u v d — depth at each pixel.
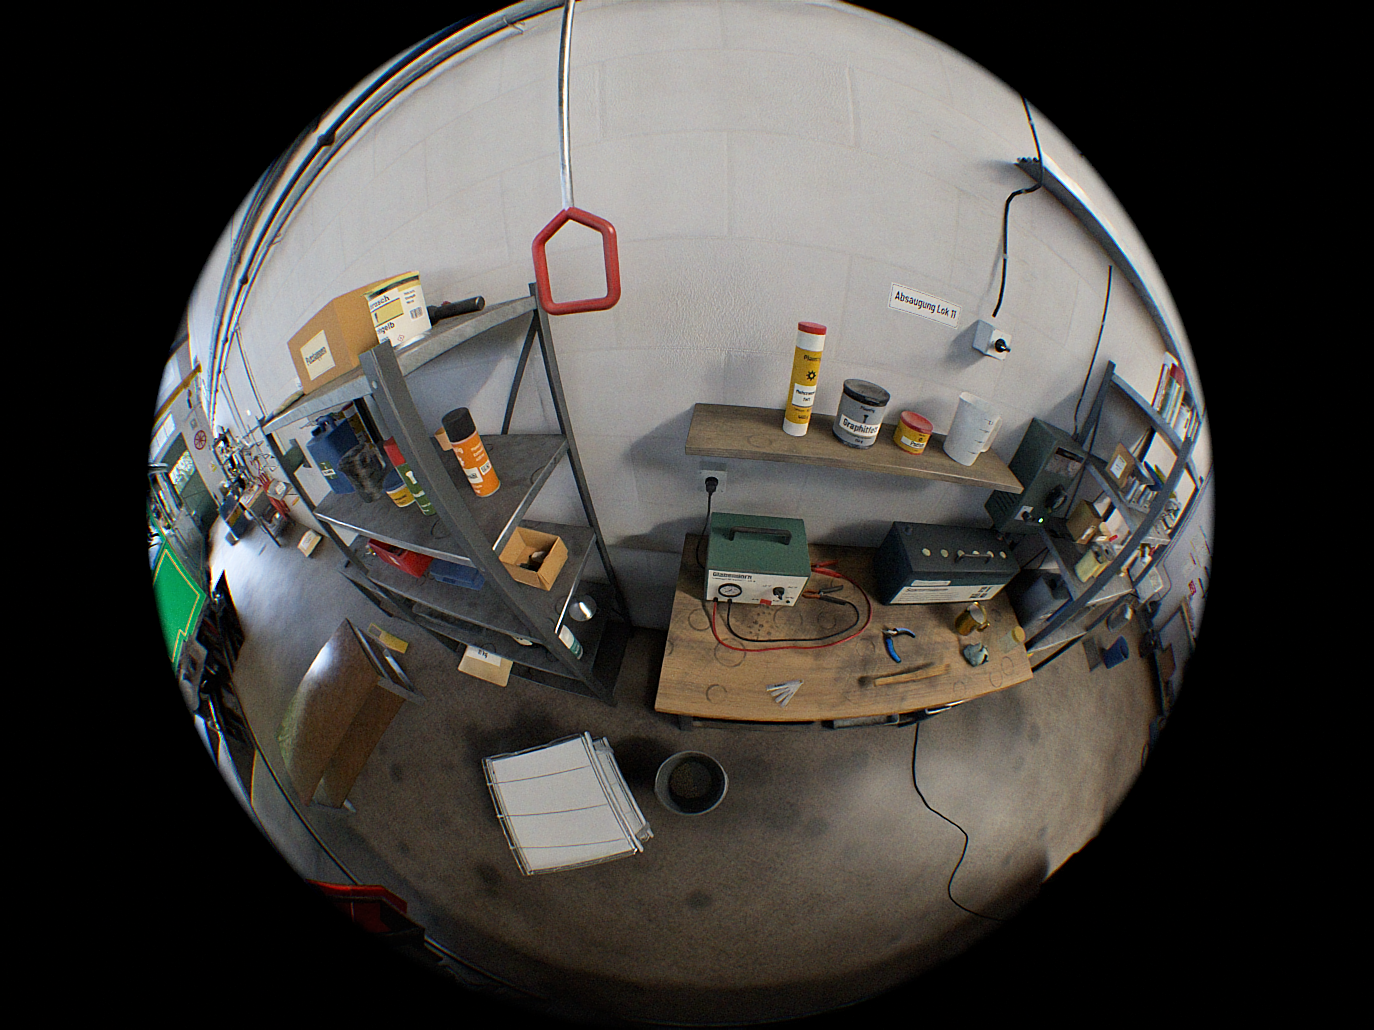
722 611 0.871
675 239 0.498
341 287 0.499
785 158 0.338
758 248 0.489
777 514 0.982
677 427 0.819
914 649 0.720
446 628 1.150
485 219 0.453
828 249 0.460
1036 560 0.931
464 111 0.201
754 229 0.462
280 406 0.355
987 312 0.426
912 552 0.747
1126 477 0.314
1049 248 0.212
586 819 0.777
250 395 0.824
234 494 2.274
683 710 0.671
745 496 0.950
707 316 0.609
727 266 0.526
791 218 0.431
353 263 0.450
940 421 0.658
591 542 1.044
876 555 0.933
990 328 0.416
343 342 0.322
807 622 0.828
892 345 0.566
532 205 0.441
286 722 0.509
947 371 0.564
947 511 0.854
